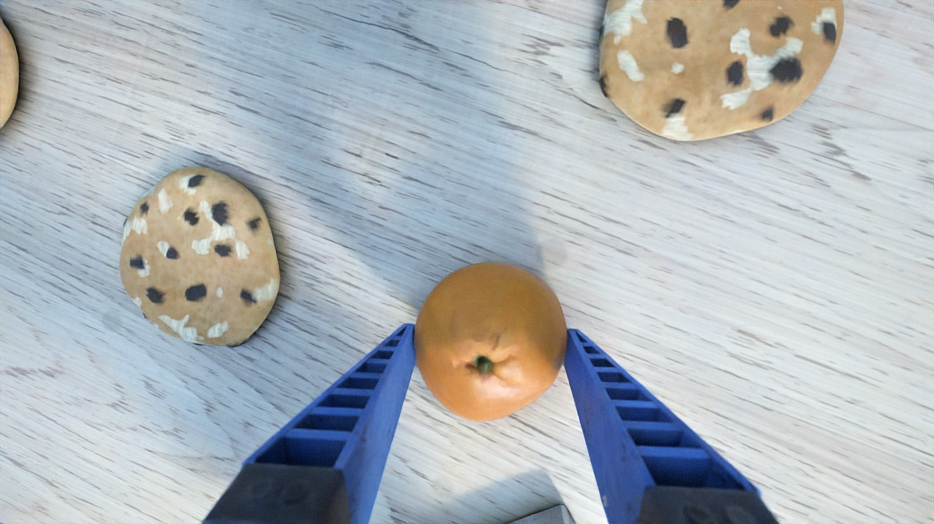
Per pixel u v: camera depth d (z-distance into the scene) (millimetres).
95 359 197
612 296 162
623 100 147
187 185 170
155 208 173
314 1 169
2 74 181
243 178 180
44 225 196
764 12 137
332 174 174
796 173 150
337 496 73
